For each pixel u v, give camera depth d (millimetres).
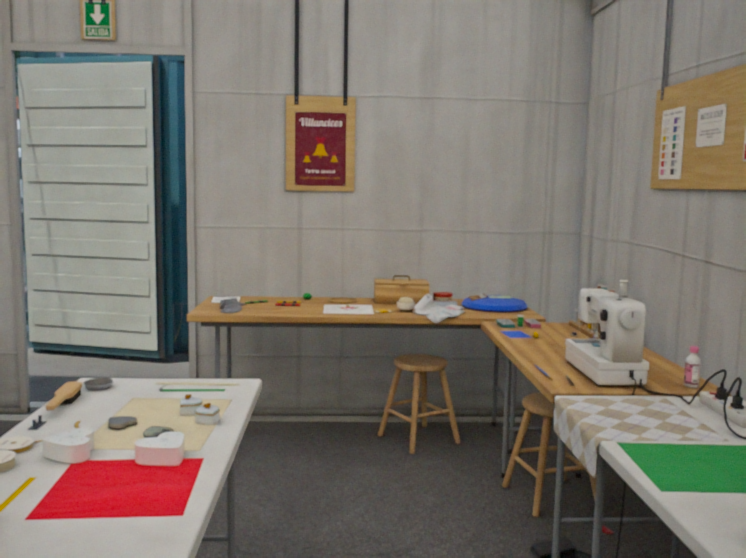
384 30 4089
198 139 4122
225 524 2931
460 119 4174
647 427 1982
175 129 5599
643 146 3389
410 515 3042
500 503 3174
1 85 4037
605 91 3894
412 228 4247
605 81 3896
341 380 4344
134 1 4011
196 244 4200
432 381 4372
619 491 3324
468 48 4122
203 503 1464
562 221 4278
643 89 3399
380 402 4373
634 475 1656
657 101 3209
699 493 1559
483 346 4356
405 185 4211
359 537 2844
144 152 5269
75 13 4002
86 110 5329
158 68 5183
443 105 4161
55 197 5475
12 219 4115
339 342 4313
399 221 4236
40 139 5435
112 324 5495
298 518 2995
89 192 5407
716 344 2710
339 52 4092
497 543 2818
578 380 2456
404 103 4149
